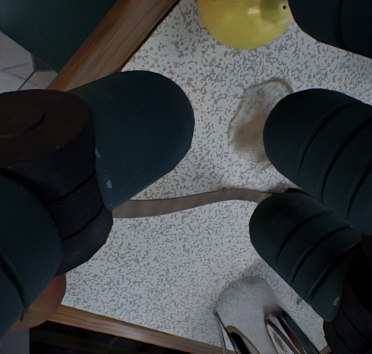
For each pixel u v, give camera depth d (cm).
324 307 9.0
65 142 6.1
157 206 27.6
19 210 5.6
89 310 38.4
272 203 10.7
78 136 6.3
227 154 34.1
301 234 9.7
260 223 10.7
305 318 60.6
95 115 7.2
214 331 51.2
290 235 9.9
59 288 27.5
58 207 6.5
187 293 43.7
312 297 9.3
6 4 42.9
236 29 20.5
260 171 37.1
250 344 40.2
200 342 51.4
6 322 5.5
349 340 8.6
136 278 38.6
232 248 42.3
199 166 33.5
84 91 7.9
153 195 33.3
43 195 6.2
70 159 6.3
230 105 31.2
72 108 7.1
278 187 39.5
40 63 91.5
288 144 8.1
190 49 27.0
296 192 11.6
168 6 24.7
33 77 92.7
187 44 26.7
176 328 46.9
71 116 6.8
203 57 27.8
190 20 25.8
